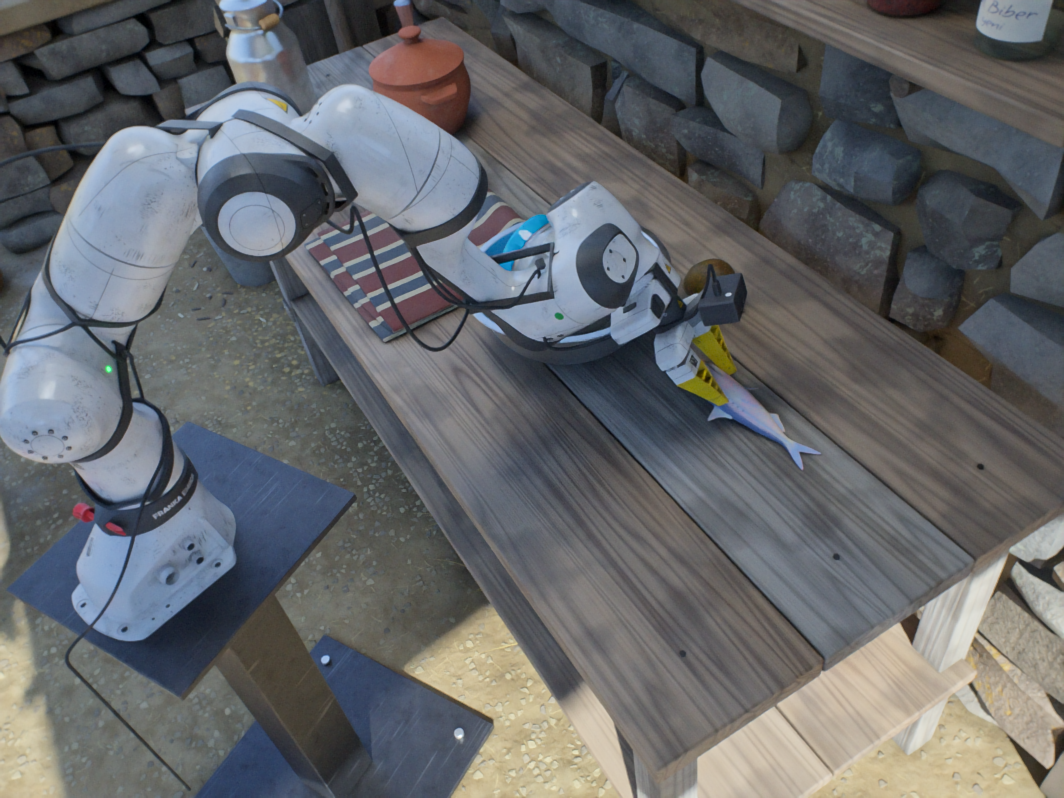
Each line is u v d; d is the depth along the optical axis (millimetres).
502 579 1711
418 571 2132
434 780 1773
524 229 1327
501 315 1120
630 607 1059
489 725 1836
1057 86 849
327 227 1687
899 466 1152
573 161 1741
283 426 2523
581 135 1803
